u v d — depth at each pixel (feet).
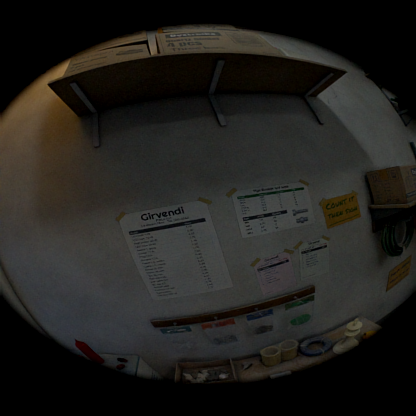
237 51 1.406
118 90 1.825
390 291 2.714
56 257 2.080
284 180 2.450
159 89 2.039
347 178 2.581
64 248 2.104
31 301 1.943
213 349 2.249
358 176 2.615
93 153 2.196
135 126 2.267
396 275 2.718
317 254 2.468
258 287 2.361
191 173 2.323
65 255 2.100
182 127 2.333
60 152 2.138
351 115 2.694
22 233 2.019
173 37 1.425
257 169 2.414
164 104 2.318
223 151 2.376
